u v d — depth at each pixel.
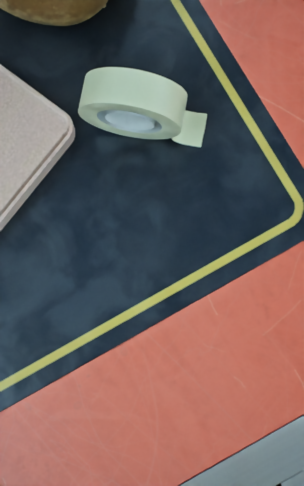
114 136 0.548
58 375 0.525
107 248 0.536
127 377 0.522
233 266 0.526
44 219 0.543
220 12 0.558
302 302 0.519
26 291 0.536
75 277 0.534
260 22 0.554
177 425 0.514
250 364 0.516
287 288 0.522
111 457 0.514
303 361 0.513
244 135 0.540
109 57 0.558
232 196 0.534
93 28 0.563
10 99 0.546
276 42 0.550
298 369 0.512
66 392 0.524
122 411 0.518
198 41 0.554
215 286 0.525
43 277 0.536
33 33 0.567
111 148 0.547
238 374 0.515
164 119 0.505
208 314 0.524
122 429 0.516
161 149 0.544
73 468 0.515
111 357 0.525
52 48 0.564
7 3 0.530
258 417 0.510
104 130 0.550
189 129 0.543
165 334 0.524
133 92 0.494
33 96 0.545
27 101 0.545
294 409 0.508
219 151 0.540
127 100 0.493
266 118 0.540
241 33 0.554
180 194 0.537
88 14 0.536
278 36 0.551
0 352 0.531
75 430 0.519
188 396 0.516
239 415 0.511
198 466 0.508
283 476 0.502
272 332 0.518
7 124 0.543
